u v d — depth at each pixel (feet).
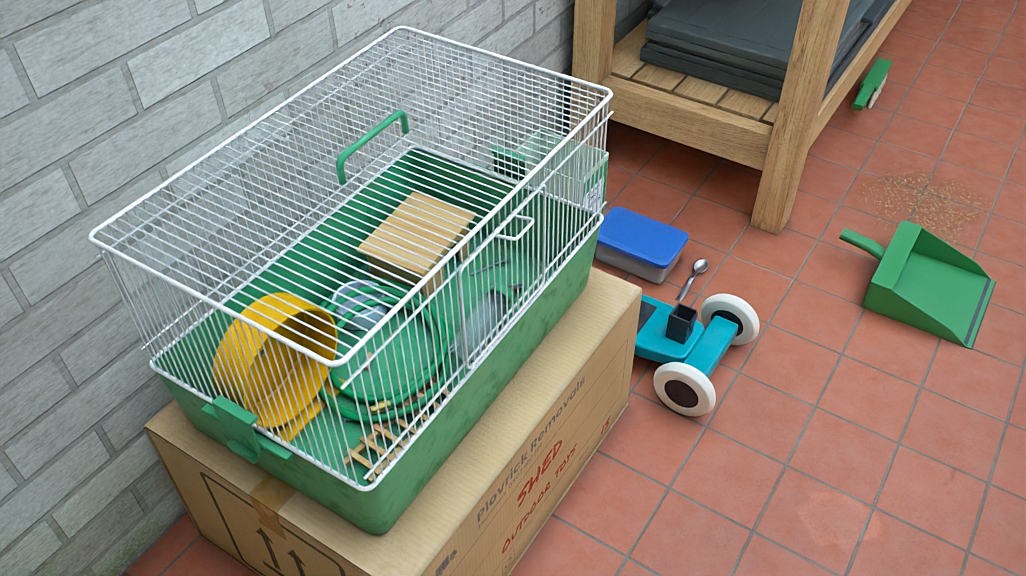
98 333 3.659
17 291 3.252
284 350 3.852
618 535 4.525
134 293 3.743
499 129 5.966
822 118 6.203
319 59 4.168
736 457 4.868
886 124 7.241
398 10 4.536
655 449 4.911
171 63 3.450
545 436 4.011
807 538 4.504
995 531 4.526
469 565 3.781
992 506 4.632
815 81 5.350
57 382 3.574
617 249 5.822
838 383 5.247
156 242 3.738
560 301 4.138
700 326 5.260
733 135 5.982
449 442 3.615
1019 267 5.974
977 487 4.717
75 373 3.636
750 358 5.396
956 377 5.274
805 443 4.933
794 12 6.353
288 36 3.936
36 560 3.852
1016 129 7.175
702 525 4.563
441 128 5.330
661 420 5.057
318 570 3.686
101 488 4.024
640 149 7.009
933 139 7.080
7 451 3.493
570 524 4.573
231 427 3.267
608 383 4.592
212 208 3.943
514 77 5.865
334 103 4.386
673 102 6.130
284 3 3.839
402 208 4.493
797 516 4.597
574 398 4.173
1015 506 4.631
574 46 6.218
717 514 4.609
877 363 5.359
